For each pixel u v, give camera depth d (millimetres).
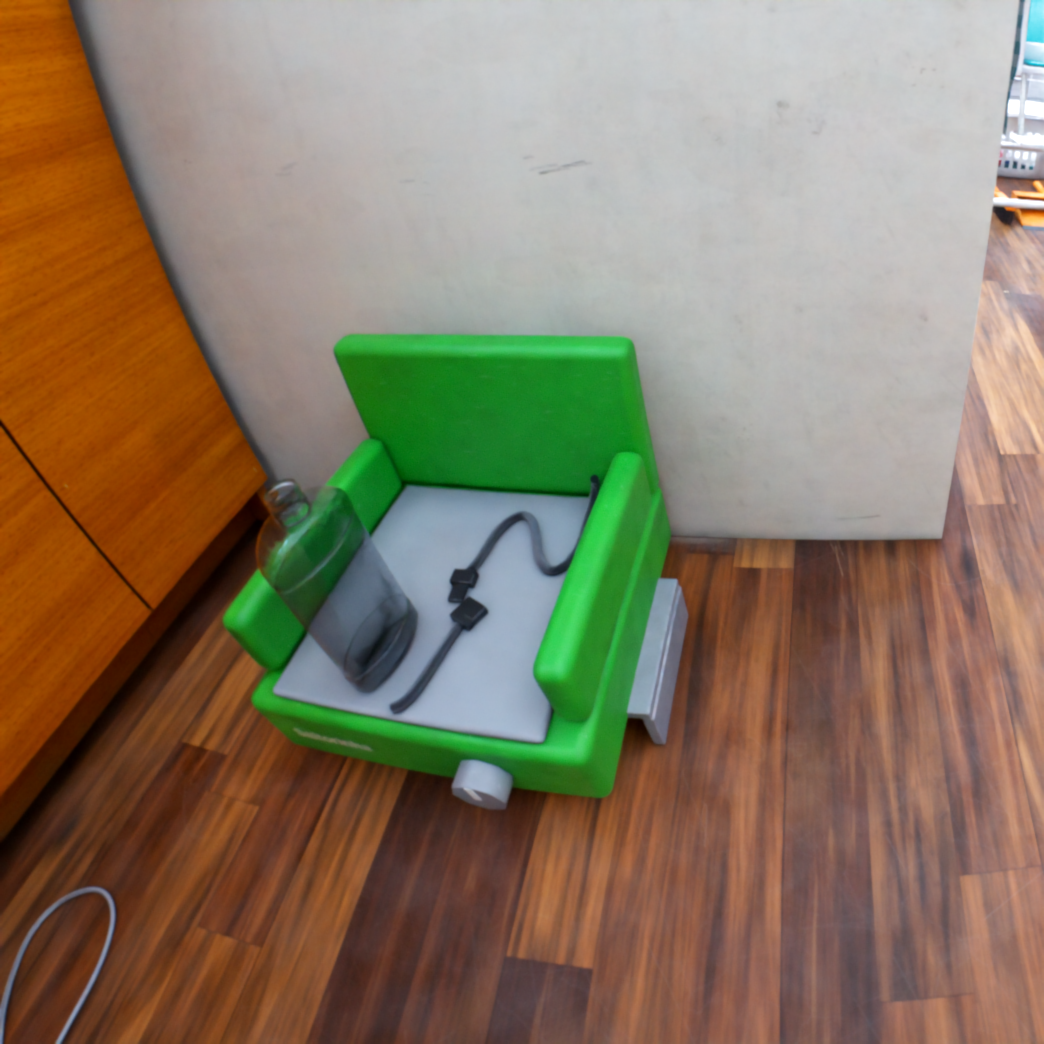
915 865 453
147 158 418
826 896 425
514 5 425
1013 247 1729
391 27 414
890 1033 336
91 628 356
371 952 308
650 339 606
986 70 497
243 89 410
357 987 284
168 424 475
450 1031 281
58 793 299
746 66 479
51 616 317
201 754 386
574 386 540
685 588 690
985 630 678
